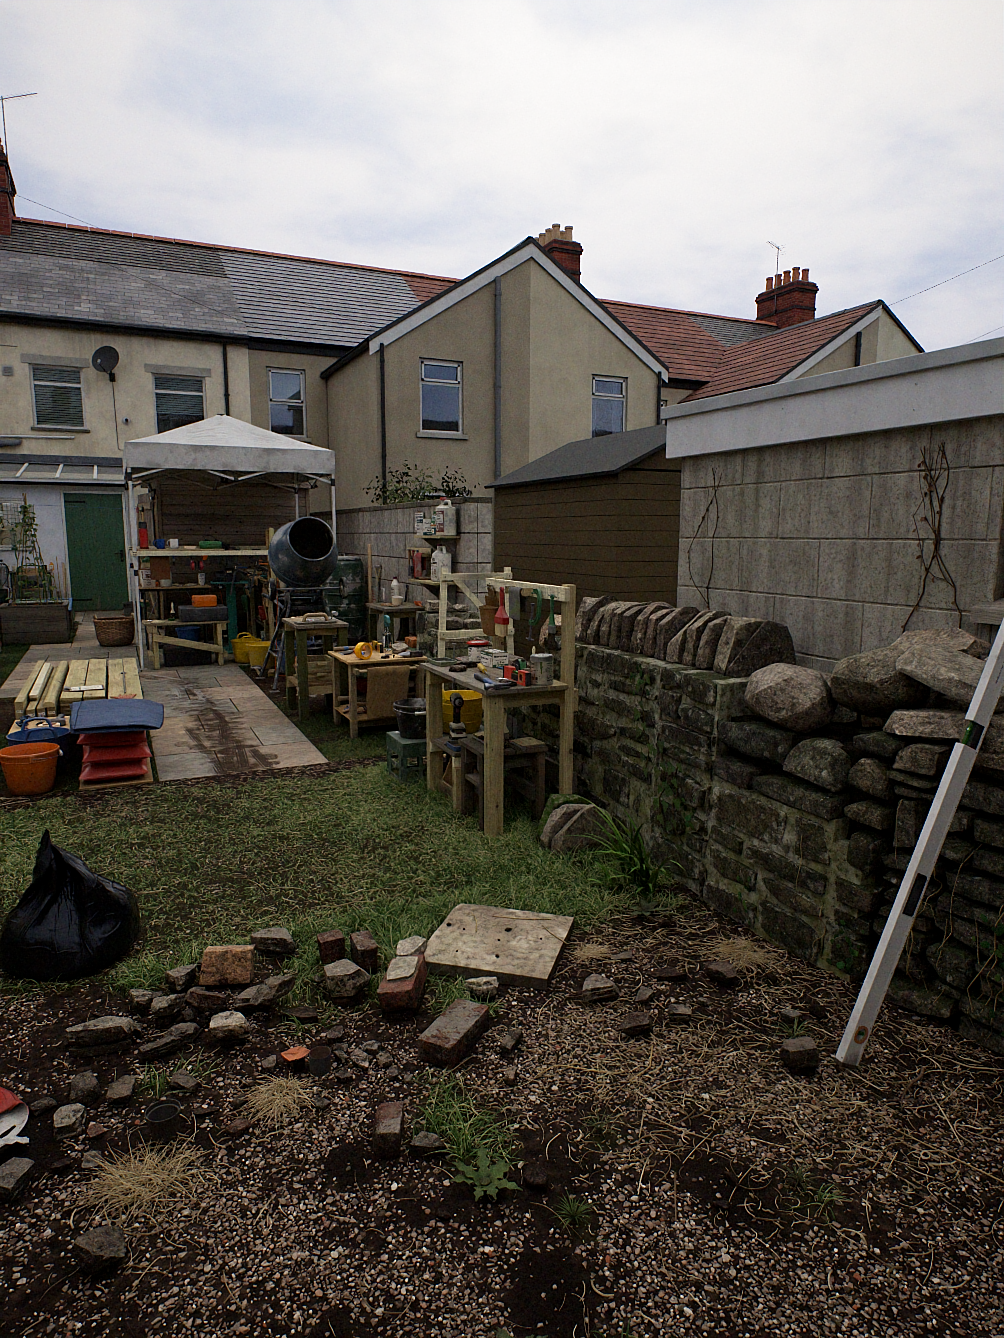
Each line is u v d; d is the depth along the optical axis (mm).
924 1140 1869
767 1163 1801
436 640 5799
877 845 2459
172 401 16660
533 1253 1570
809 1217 1656
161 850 3562
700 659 3266
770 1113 1954
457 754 4007
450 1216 1644
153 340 16197
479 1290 1495
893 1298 1483
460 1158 1809
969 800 2230
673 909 3016
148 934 2812
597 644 4008
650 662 3468
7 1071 2097
